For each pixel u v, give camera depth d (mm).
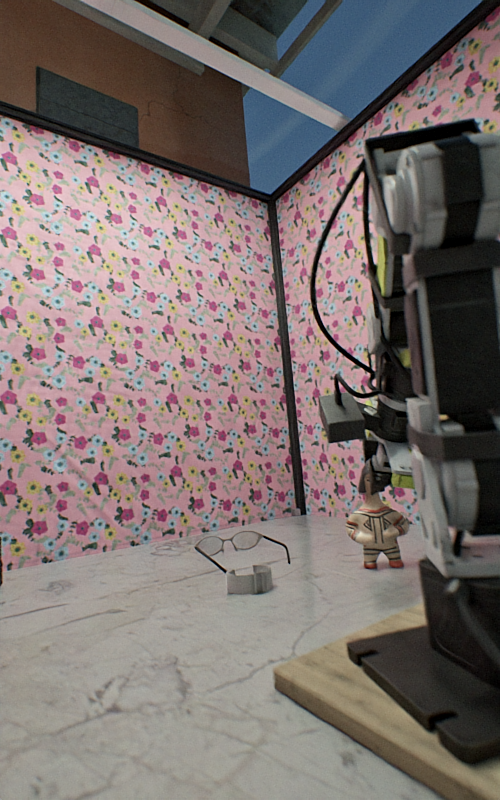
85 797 223
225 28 1596
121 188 1041
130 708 302
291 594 517
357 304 1031
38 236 911
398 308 458
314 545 774
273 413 1184
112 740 268
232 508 1060
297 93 948
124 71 1400
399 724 239
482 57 795
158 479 967
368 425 556
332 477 1087
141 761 247
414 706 241
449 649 286
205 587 575
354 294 1039
